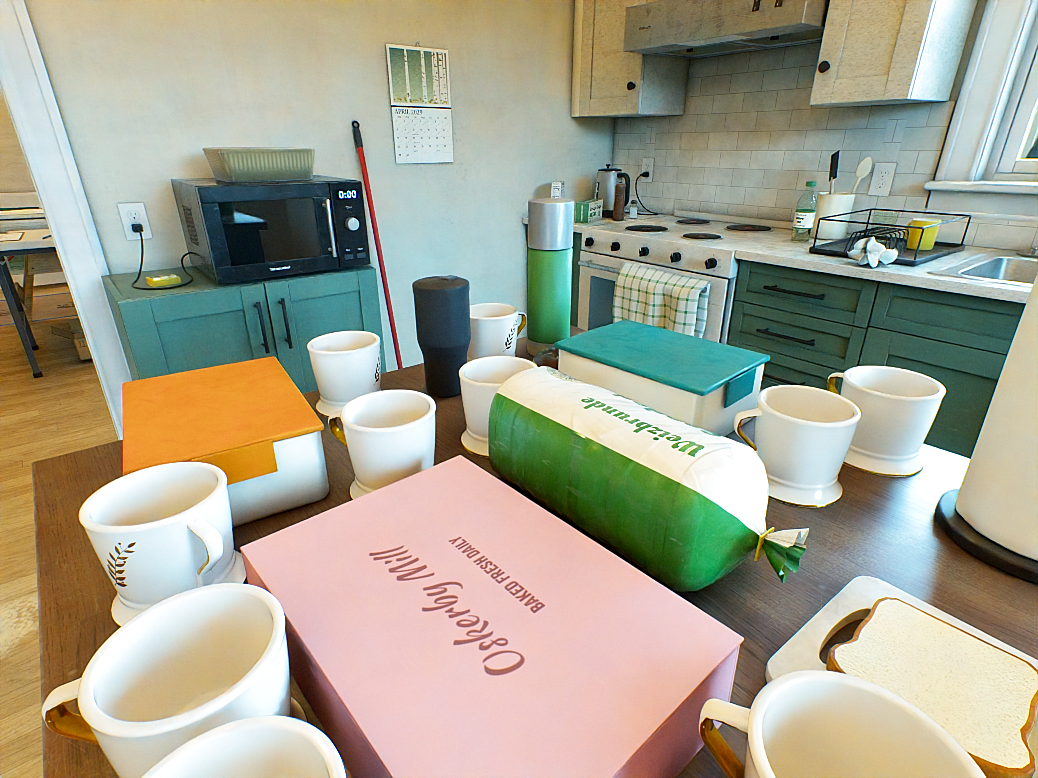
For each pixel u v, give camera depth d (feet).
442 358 2.807
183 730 0.966
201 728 0.983
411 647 1.203
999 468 1.750
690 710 1.131
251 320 5.995
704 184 9.084
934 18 5.744
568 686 1.118
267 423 1.977
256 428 1.943
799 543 1.531
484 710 1.072
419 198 8.287
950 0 5.828
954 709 1.251
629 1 8.178
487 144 8.710
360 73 7.285
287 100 6.872
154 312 5.444
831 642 1.503
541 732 1.033
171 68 6.127
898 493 2.123
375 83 7.433
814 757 1.086
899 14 5.860
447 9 7.726
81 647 1.504
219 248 5.623
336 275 6.406
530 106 8.979
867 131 7.205
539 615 1.280
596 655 1.183
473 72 8.221
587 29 8.825
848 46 6.254
